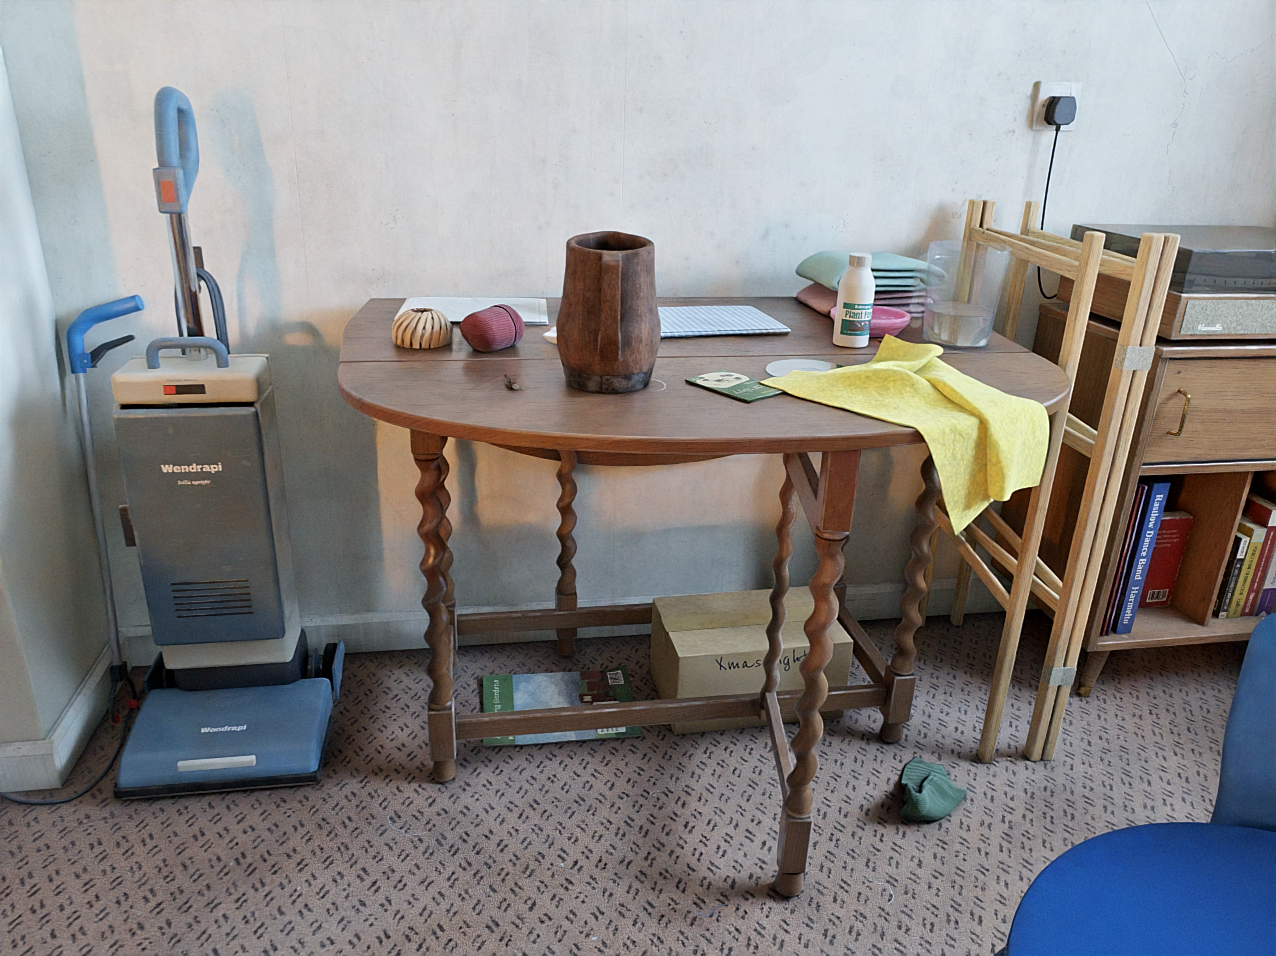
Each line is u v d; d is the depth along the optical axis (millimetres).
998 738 1696
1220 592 1829
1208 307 1507
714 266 1736
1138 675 1900
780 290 1774
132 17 1439
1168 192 1829
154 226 1555
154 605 1483
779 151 1677
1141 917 733
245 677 1619
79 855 1376
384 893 1328
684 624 1712
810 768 1254
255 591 1502
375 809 1483
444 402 1079
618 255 1049
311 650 1878
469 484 1818
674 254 1715
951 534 1803
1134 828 833
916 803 1456
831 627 1718
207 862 1371
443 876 1360
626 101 1603
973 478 1100
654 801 1518
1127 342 1358
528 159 1612
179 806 1476
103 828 1427
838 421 1057
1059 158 1767
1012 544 1786
